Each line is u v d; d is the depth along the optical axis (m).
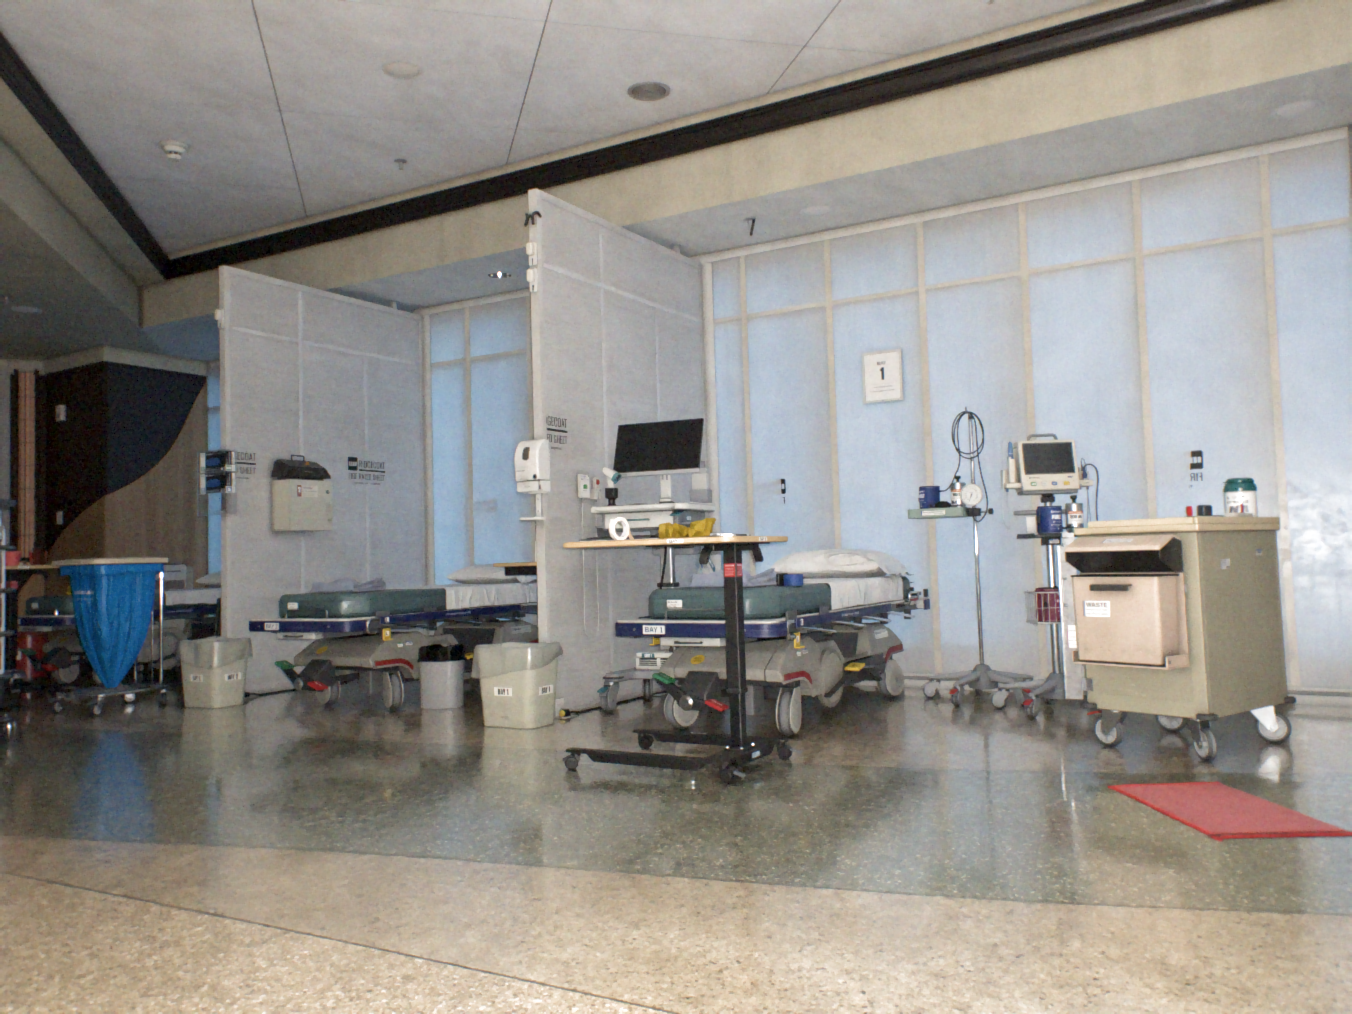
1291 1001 1.925
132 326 8.798
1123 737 4.526
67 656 7.810
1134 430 5.753
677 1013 1.919
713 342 7.071
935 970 2.084
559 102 6.015
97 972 2.227
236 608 6.824
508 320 7.970
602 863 2.863
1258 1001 1.926
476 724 5.373
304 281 7.889
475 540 8.058
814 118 5.830
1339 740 4.369
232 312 6.922
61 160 6.143
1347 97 4.981
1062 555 4.383
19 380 9.954
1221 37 4.867
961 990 1.989
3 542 5.406
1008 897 2.503
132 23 5.069
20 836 3.409
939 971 2.079
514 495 7.884
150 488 9.781
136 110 6.008
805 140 5.881
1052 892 2.533
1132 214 5.799
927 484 6.309
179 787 4.071
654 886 2.651
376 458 7.913
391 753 4.630
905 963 2.122
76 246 7.137
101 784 4.190
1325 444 5.319
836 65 5.667
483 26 5.152
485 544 8.008
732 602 4.075
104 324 8.706
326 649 6.124
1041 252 6.030
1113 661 4.057
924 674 6.275
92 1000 2.084
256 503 6.995
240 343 6.960
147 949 2.346
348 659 5.954
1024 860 2.793
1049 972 2.064
